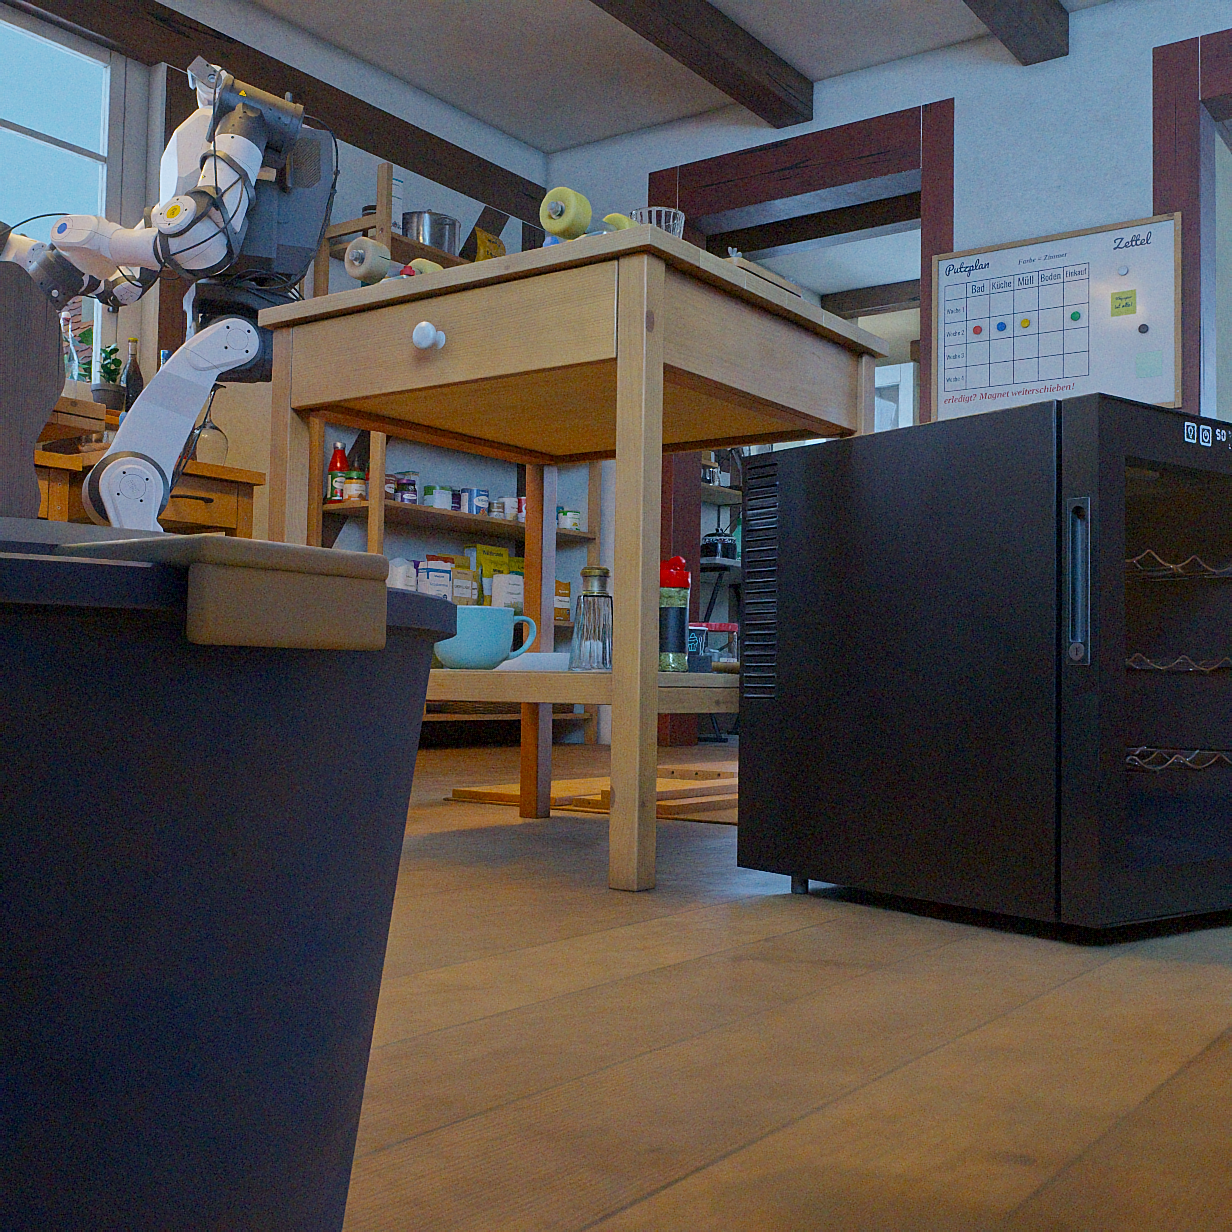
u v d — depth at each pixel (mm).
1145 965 1187
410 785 372
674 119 5319
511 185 5508
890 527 1458
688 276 1677
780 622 1589
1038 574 1304
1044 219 4448
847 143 4880
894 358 9101
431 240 4748
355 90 4829
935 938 1298
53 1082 267
